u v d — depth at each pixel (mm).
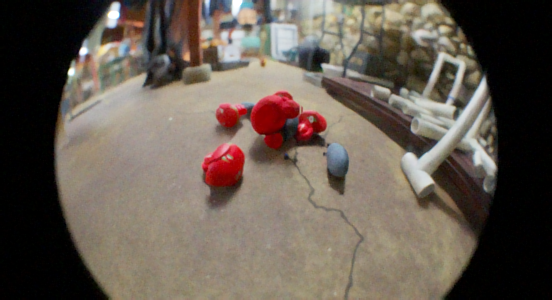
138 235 175
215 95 735
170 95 799
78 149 336
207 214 234
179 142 396
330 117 556
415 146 398
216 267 167
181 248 179
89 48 454
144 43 939
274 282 158
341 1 1007
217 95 733
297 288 151
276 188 288
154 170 302
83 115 828
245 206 254
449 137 209
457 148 270
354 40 1433
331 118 549
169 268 149
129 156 334
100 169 274
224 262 175
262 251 193
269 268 173
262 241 206
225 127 465
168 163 325
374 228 216
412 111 409
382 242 193
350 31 1444
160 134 430
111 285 79
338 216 240
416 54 770
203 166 288
